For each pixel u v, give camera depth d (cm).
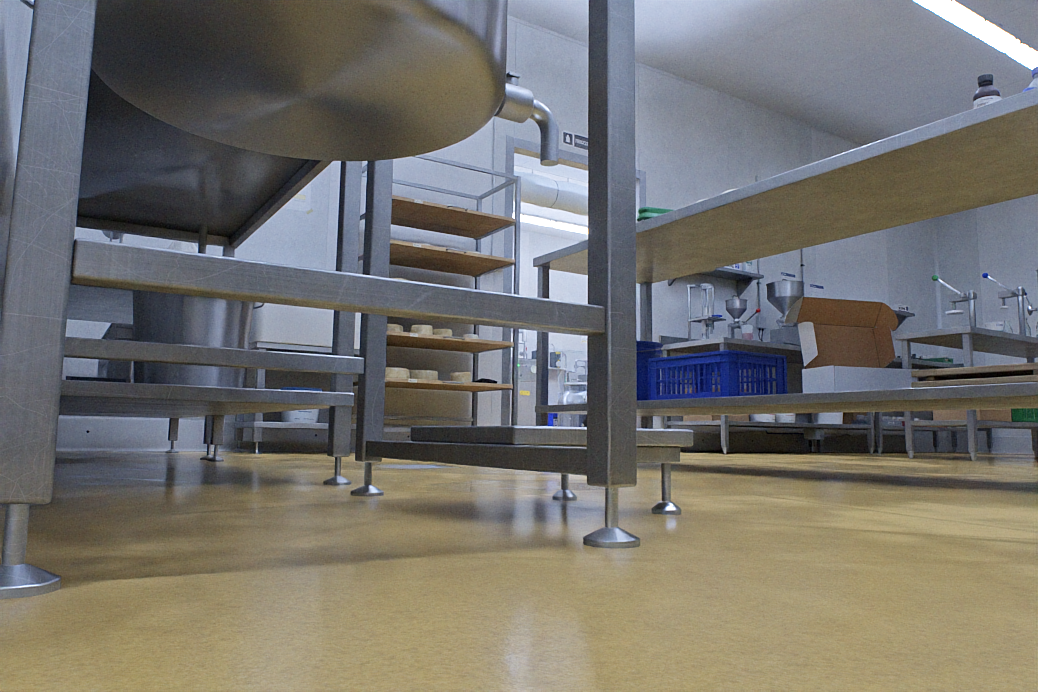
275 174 218.0
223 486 153.3
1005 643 41.9
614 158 82.4
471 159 531.3
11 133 186.0
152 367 158.7
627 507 121.8
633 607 50.2
